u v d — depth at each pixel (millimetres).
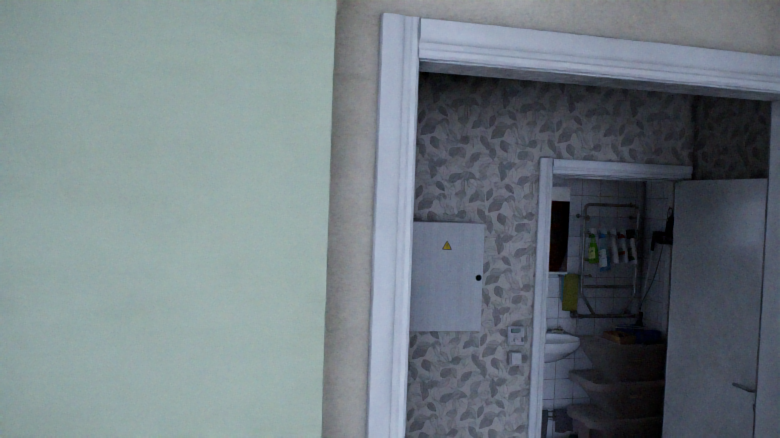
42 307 564
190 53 584
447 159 3355
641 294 5329
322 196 615
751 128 3268
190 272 590
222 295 597
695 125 3665
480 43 1238
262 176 602
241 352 603
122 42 571
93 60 566
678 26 1350
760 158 3207
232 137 595
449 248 3237
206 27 586
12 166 555
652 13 1336
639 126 3595
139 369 583
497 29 1243
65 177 564
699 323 3444
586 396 5268
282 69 602
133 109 575
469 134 3377
